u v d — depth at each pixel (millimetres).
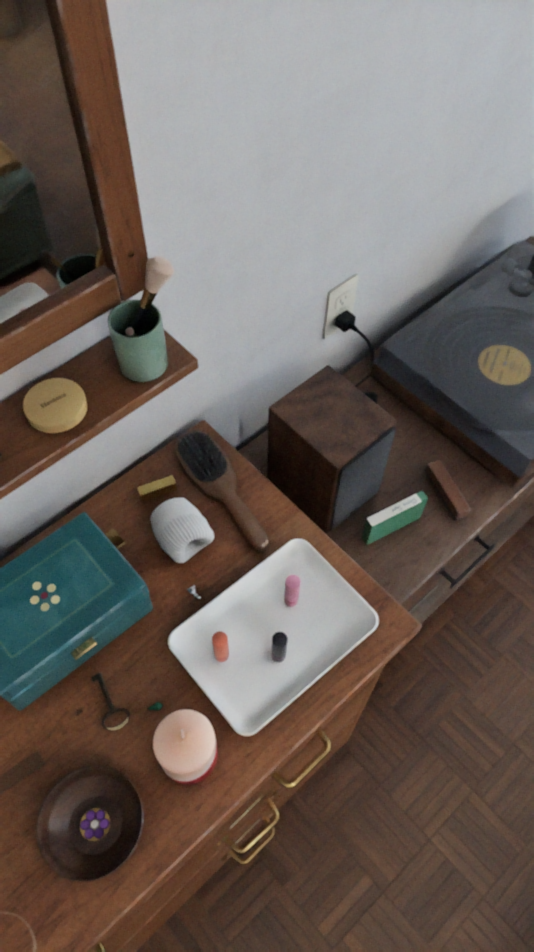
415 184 1176
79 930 798
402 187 1155
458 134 1168
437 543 1230
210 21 708
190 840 845
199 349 1058
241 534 1055
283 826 1636
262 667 949
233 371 1164
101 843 839
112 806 860
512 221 1555
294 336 1227
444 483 1253
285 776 1197
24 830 848
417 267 1381
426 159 1150
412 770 1702
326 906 1556
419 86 1011
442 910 1555
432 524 1249
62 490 1051
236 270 996
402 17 895
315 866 1595
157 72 704
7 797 867
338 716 1161
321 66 853
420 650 1853
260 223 965
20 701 889
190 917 1541
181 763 806
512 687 1807
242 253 981
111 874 826
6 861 831
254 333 1133
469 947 1520
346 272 1207
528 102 1260
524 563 1985
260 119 841
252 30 750
